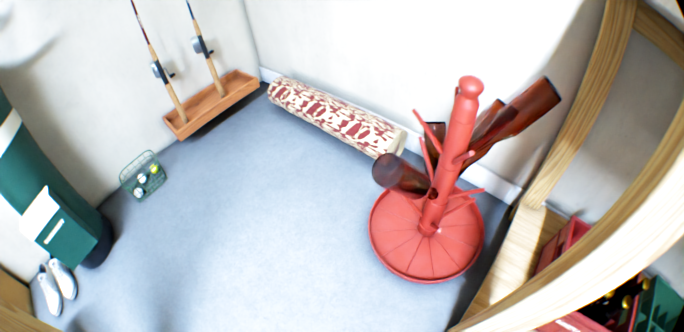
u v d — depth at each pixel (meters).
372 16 0.764
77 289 0.701
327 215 0.874
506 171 0.760
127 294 0.709
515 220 0.661
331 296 0.699
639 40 0.246
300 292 0.714
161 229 0.887
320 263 0.769
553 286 0.205
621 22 0.238
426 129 0.518
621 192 0.447
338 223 0.851
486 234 0.755
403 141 0.961
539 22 0.435
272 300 0.703
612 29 0.265
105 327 0.614
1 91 0.355
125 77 0.884
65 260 0.589
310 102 1.066
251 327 0.651
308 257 0.785
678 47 0.135
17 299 0.506
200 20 1.025
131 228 0.896
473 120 0.458
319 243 0.812
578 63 0.413
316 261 0.774
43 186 0.536
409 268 0.720
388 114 0.999
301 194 0.939
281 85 1.162
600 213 0.534
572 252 0.193
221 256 0.805
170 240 0.854
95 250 0.750
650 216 0.091
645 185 0.099
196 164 1.090
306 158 1.046
